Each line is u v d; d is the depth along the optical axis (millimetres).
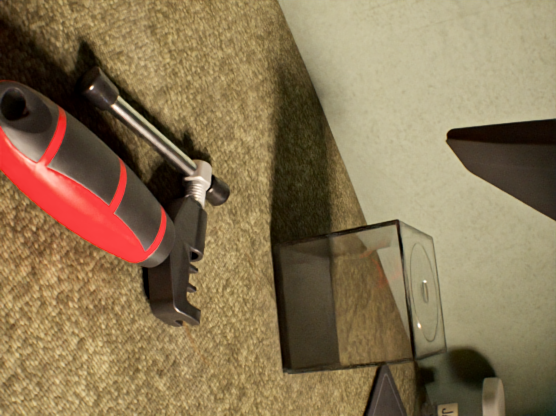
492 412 484
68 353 192
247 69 361
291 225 371
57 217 185
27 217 189
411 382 532
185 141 286
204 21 325
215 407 261
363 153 477
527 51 389
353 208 479
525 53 390
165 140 253
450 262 499
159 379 232
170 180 269
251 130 349
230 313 290
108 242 201
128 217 200
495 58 401
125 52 256
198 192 267
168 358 241
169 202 255
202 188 270
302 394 338
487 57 403
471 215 470
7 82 160
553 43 378
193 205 256
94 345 205
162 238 220
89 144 183
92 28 237
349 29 429
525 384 536
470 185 458
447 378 565
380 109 453
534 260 469
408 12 407
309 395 345
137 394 218
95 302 211
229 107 331
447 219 480
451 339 539
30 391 172
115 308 219
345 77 450
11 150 159
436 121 442
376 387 439
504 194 451
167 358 240
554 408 539
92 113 229
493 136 105
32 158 164
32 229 190
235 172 323
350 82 450
